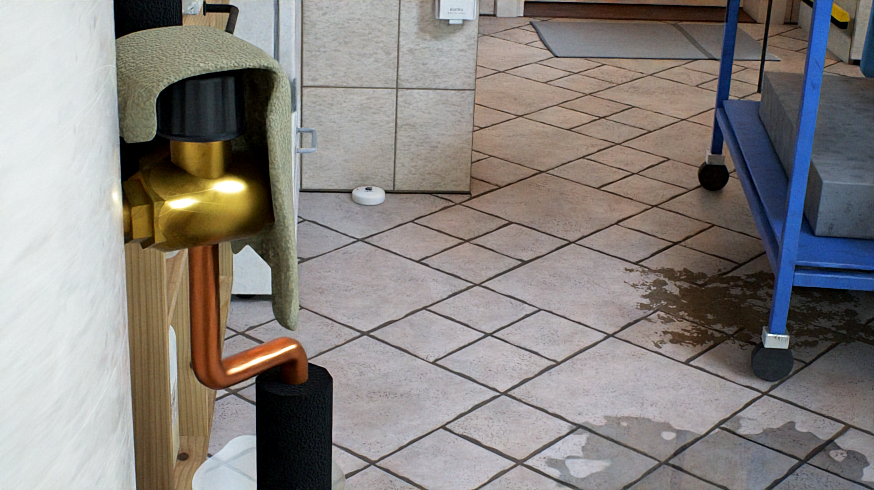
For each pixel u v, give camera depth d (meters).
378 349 2.482
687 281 2.820
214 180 0.654
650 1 5.072
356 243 2.926
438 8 3.014
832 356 2.529
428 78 3.117
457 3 3.003
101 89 0.473
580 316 2.643
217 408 2.265
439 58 3.102
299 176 3.141
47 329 0.434
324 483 0.790
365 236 2.964
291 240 0.660
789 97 2.896
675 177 3.389
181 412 2.012
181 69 0.609
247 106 0.687
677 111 3.898
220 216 0.655
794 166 2.279
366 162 3.181
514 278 2.794
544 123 3.751
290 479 0.779
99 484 0.495
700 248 2.978
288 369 0.768
